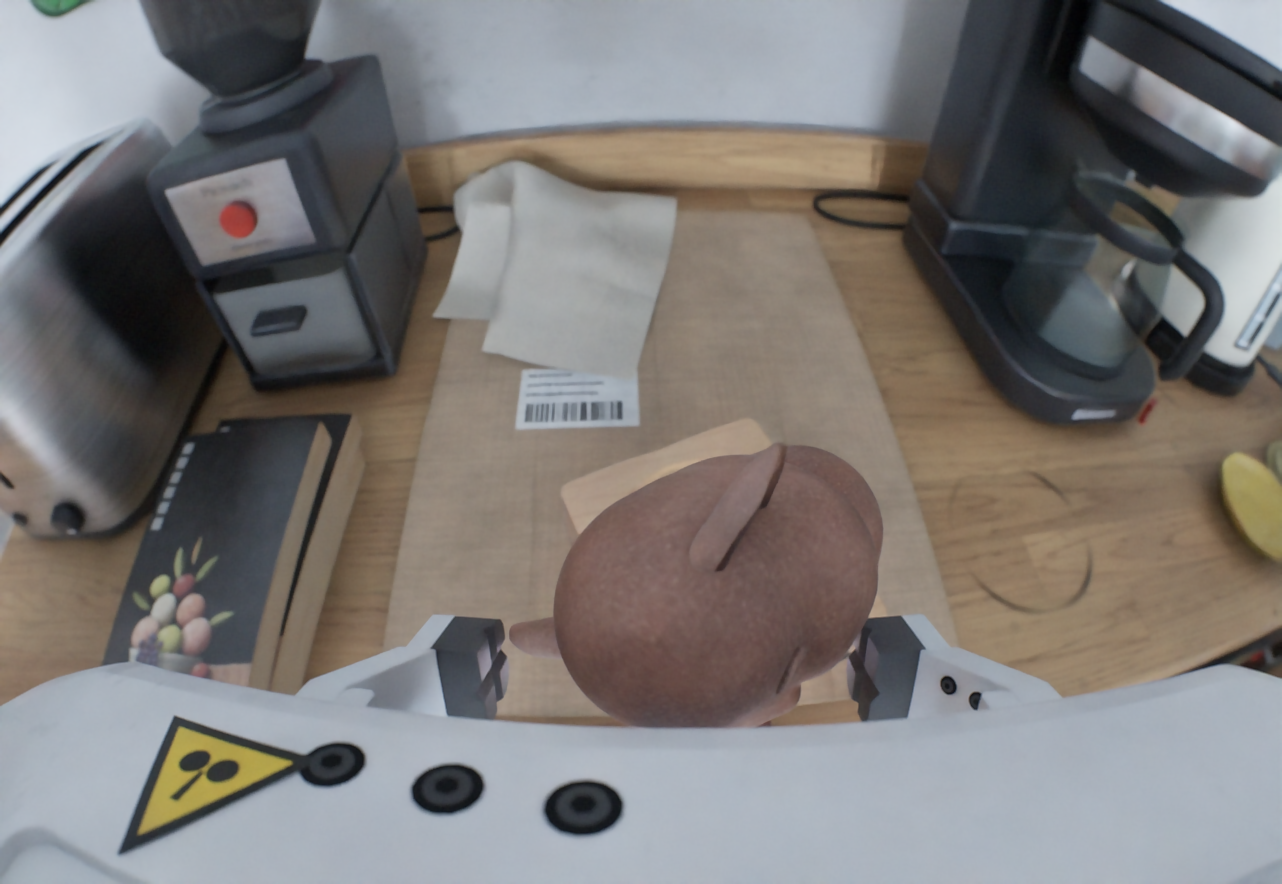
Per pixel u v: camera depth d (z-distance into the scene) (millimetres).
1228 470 337
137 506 309
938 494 340
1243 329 355
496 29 426
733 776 59
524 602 297
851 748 62
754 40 452
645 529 93
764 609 88
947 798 52
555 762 62
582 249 427
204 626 234
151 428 316
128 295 288
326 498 300
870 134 532
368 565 311
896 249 493
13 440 224
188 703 66
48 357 226
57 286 227
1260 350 452
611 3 418
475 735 67
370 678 92
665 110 507
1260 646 617
